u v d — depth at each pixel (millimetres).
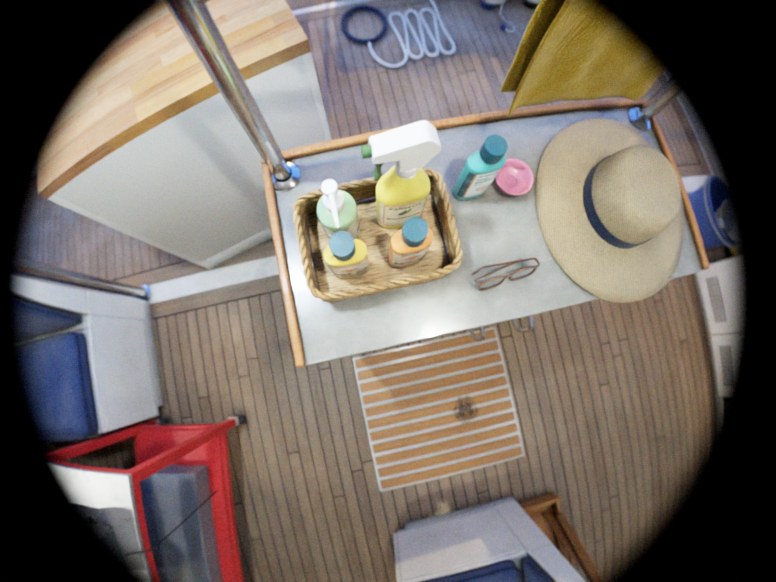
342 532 1404
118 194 815
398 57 1700
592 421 1459
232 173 992
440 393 1475
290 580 1374
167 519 1110
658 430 1447
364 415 1469
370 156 395
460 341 1504
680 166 1623
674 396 1467
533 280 632
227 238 1363
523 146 668
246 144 903
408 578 1035
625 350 1499
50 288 963
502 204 651
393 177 467
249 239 1471
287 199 654
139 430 1252
